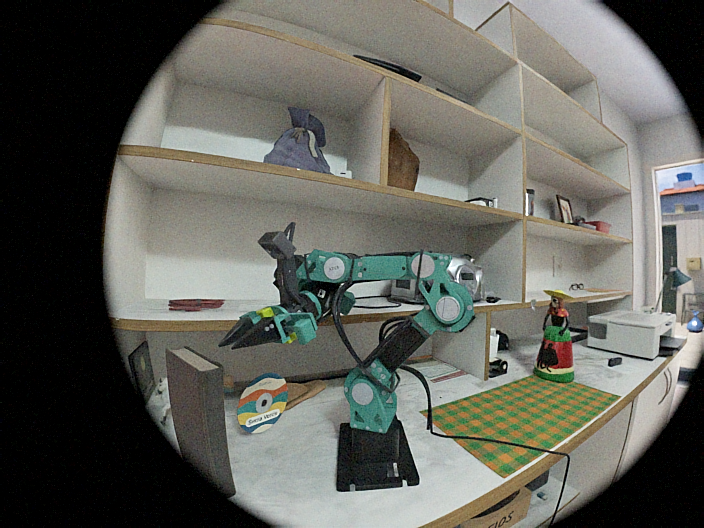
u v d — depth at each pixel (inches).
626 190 57.08
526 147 40.07
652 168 93.89
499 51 35.13
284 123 30.46
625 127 89.74
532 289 53.58
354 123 32.79
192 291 25.23
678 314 190.75
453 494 14.12
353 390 16.77
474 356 32.63
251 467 14.85
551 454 17.64
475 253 42.76
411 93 28.35
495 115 40.68
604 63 67.94
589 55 66.08
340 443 18.12
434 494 14.13
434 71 40.37
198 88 25.54
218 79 24.93
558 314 31.66
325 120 33.05
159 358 23.11
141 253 21.72
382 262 17.29
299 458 16.50
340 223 33.69
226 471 11.93
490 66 38.39
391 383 17.83
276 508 11.83
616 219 60.97
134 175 18.47
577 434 19.65
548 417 22.52
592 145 61.07
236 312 20.91
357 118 31.93
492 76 40.65
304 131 27.22
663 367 34.47
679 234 194.76
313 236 31.92
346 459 16.45
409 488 14.58
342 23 31.21
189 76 23.67
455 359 35.53
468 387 29.30
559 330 31.27
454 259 31.59
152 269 23.33
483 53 35.81
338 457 16.58
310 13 29.34
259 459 15.78
